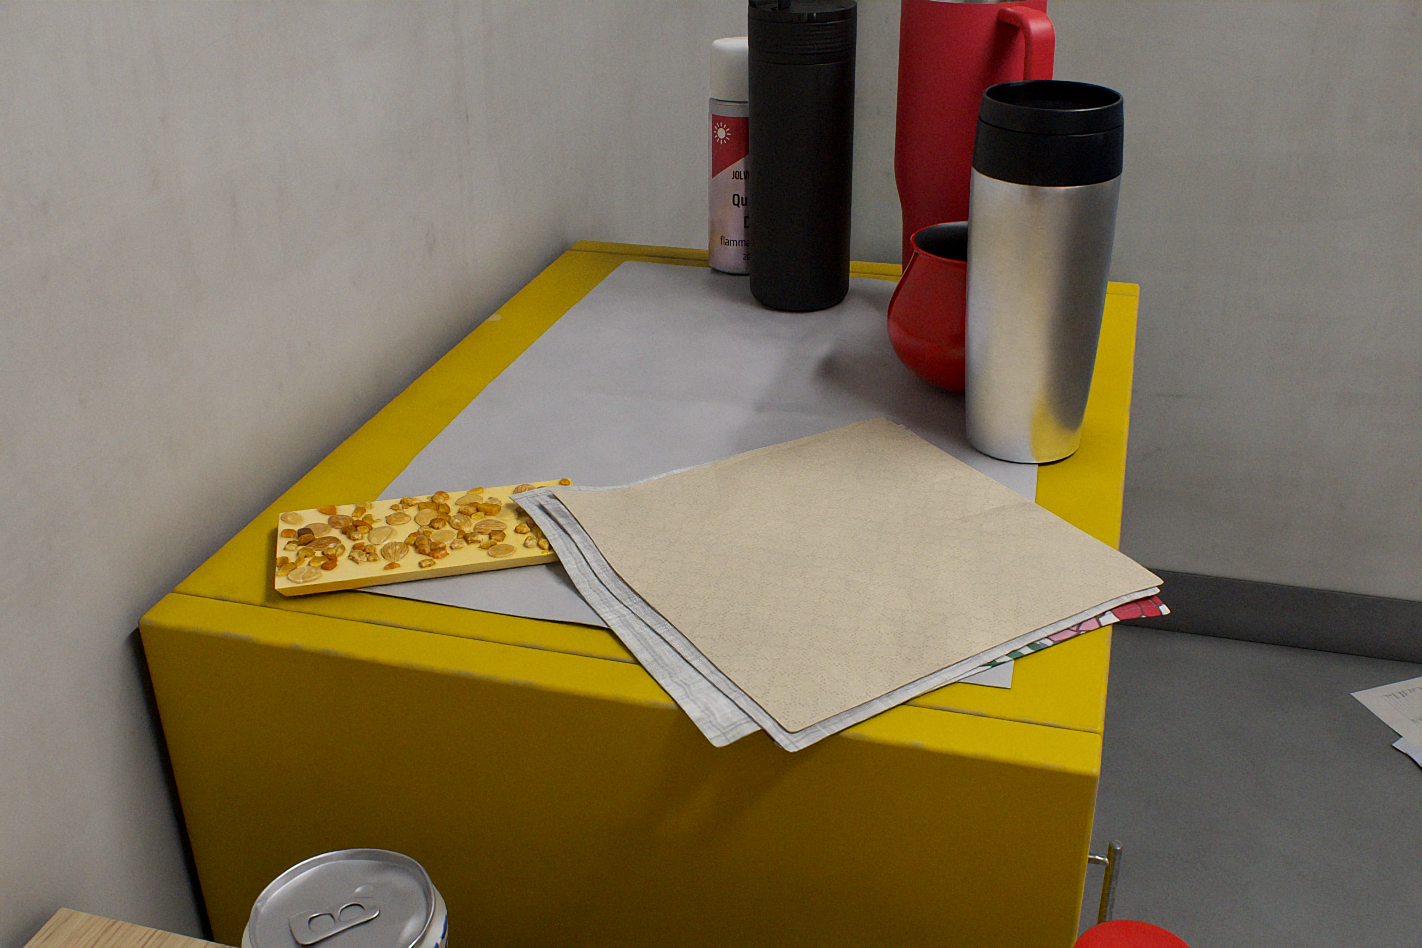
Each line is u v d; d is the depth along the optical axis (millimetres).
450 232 994
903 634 667
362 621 694
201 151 717
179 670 702
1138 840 2017
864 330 1008
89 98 634
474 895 716
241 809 735
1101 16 2078
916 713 622
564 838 682
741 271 1111
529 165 1111
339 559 723
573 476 820
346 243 863
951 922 641
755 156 1004
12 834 640
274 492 818
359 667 669
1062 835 603
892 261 2329
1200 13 2040
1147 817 2060
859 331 1007
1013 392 804
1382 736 2214
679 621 677
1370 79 2017
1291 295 2181
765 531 750
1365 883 1932
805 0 1002
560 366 963
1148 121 2125
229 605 705
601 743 649
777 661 650
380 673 667
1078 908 619
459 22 970
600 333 1013
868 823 628
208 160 723
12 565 622
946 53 911
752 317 1035
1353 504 2299
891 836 628
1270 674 2365
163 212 694
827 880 649
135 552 703
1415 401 2200
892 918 649
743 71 1052
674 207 1478
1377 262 2125
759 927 674
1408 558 2314
